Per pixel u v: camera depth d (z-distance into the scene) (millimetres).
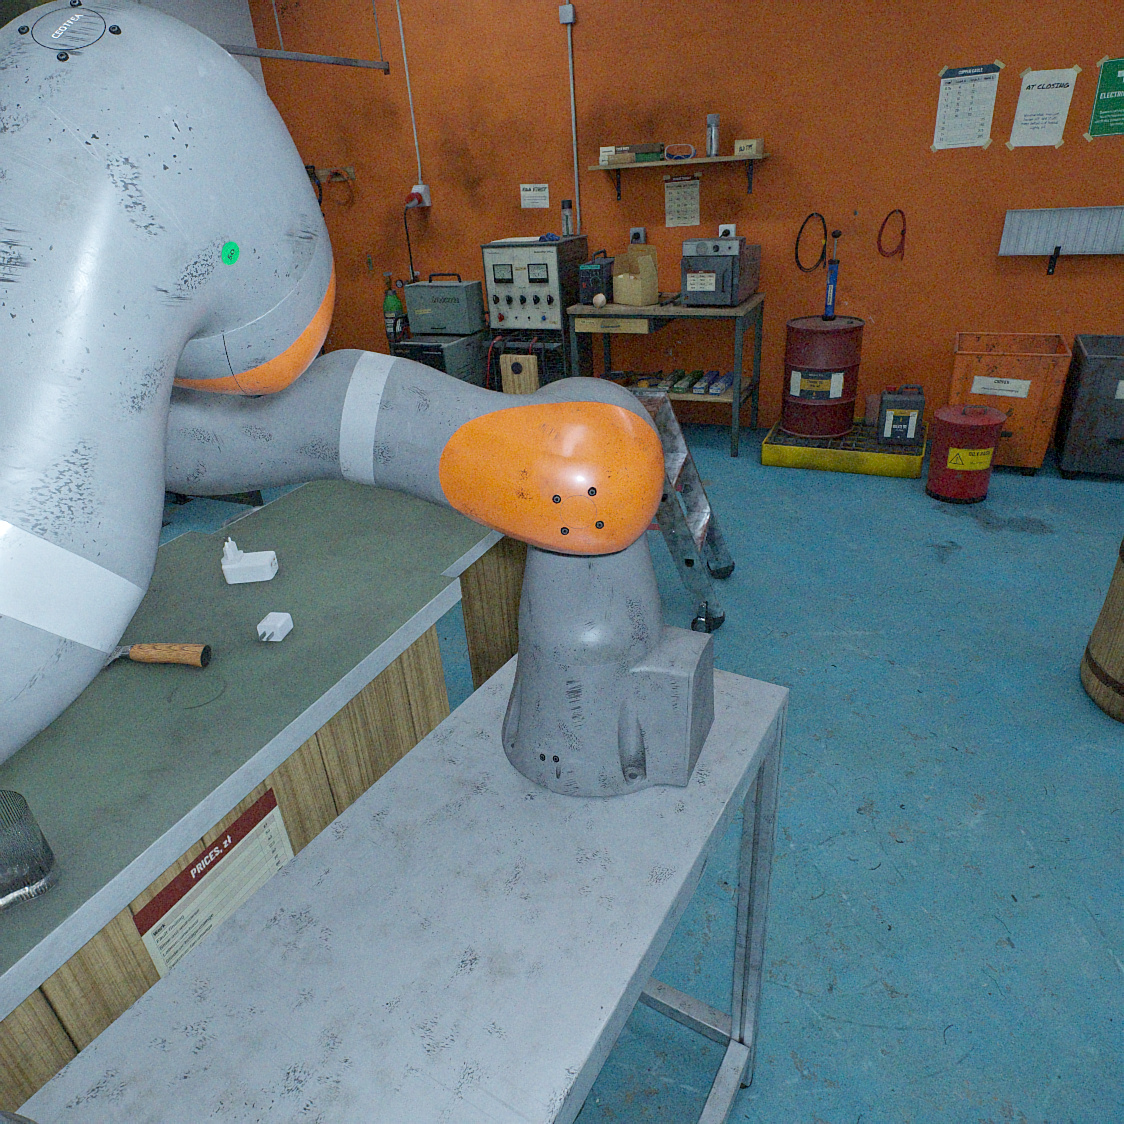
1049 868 1795
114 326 315
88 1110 613
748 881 1172
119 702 1006
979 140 3667
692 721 855
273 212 368
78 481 321
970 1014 1511
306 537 1455
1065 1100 1367
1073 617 2698
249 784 892
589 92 4304
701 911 1757
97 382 317
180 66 316
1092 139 3493
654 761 877
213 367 419
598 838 823
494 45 4407
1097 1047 1442
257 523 1532
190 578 1313
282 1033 658
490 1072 618
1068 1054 1434
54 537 317
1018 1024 1488
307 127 5142
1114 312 3742
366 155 5050
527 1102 596
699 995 1583
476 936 728
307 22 4817
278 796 1013
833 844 1899
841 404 4039
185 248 331
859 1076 1425
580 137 4432
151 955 858
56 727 968
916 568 3077
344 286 5585
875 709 2336
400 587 1233
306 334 435
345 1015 668
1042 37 3414
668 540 2654
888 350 4244
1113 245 3589
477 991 679
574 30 4197
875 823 1948
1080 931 1651
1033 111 3537
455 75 4576
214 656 1089
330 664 1051
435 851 822
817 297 4277
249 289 376
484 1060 626
